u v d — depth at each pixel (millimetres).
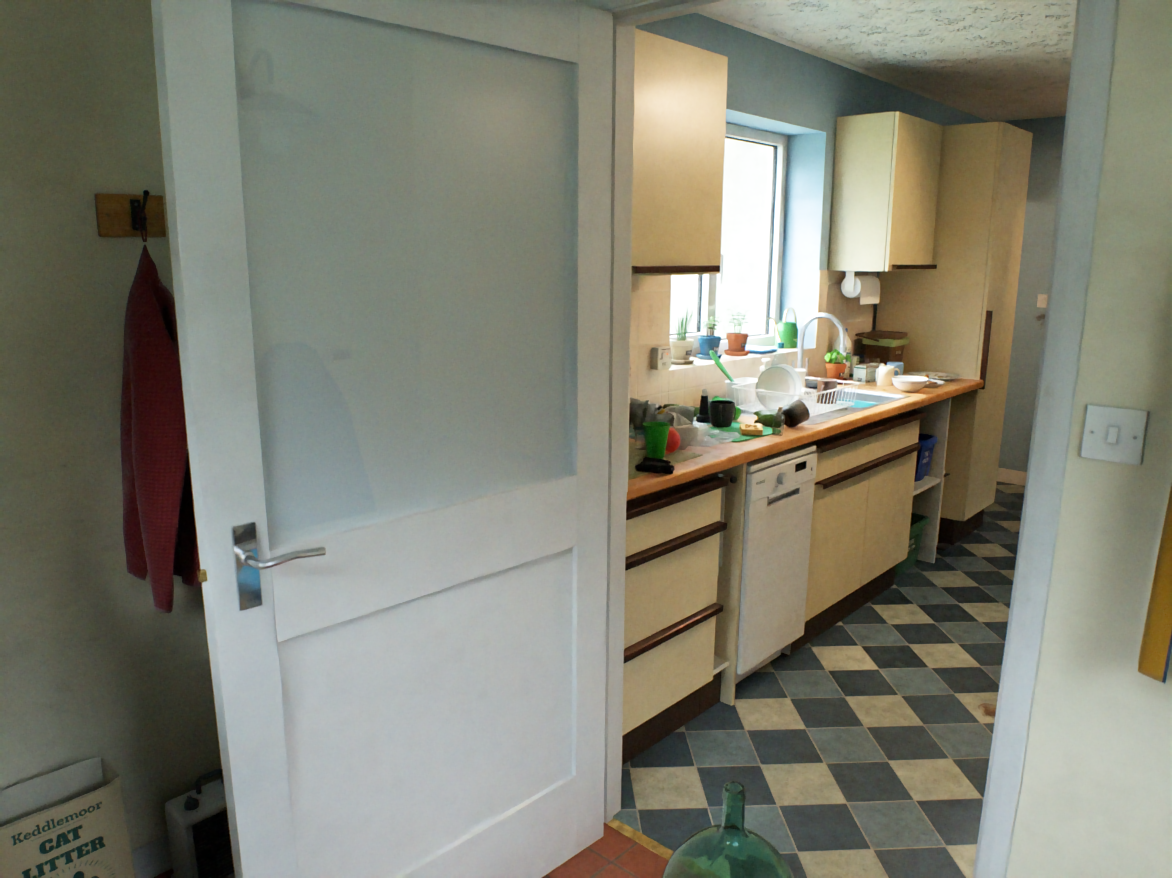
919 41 3546
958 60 3873
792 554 3073
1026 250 5571
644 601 2464
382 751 1713
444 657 1792
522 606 1933
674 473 2443
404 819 1782
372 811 1718
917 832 2286
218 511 1381
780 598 3056
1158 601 1215
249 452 1403
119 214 1813
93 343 1832
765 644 3026
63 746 1906
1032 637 1434
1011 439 5826
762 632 2996
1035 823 1490
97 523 1894
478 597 1834
